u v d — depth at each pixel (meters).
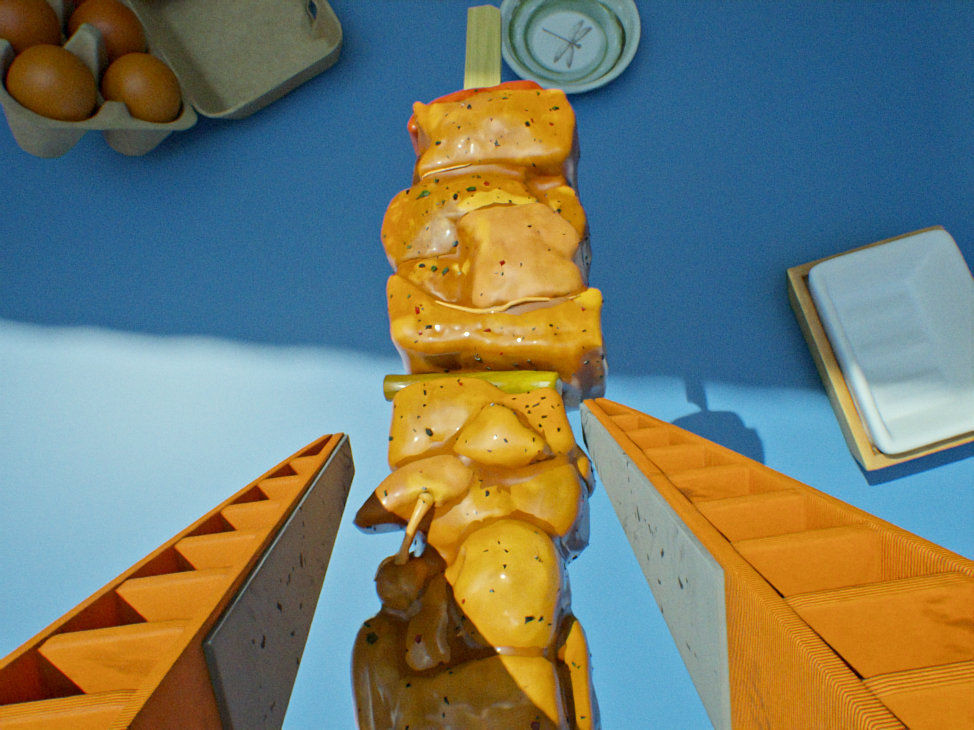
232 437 0.444
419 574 0.133
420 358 0.159
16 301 0.467
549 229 0.158
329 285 0.463
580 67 0.480
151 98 0.420
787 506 0.086
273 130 0.487
